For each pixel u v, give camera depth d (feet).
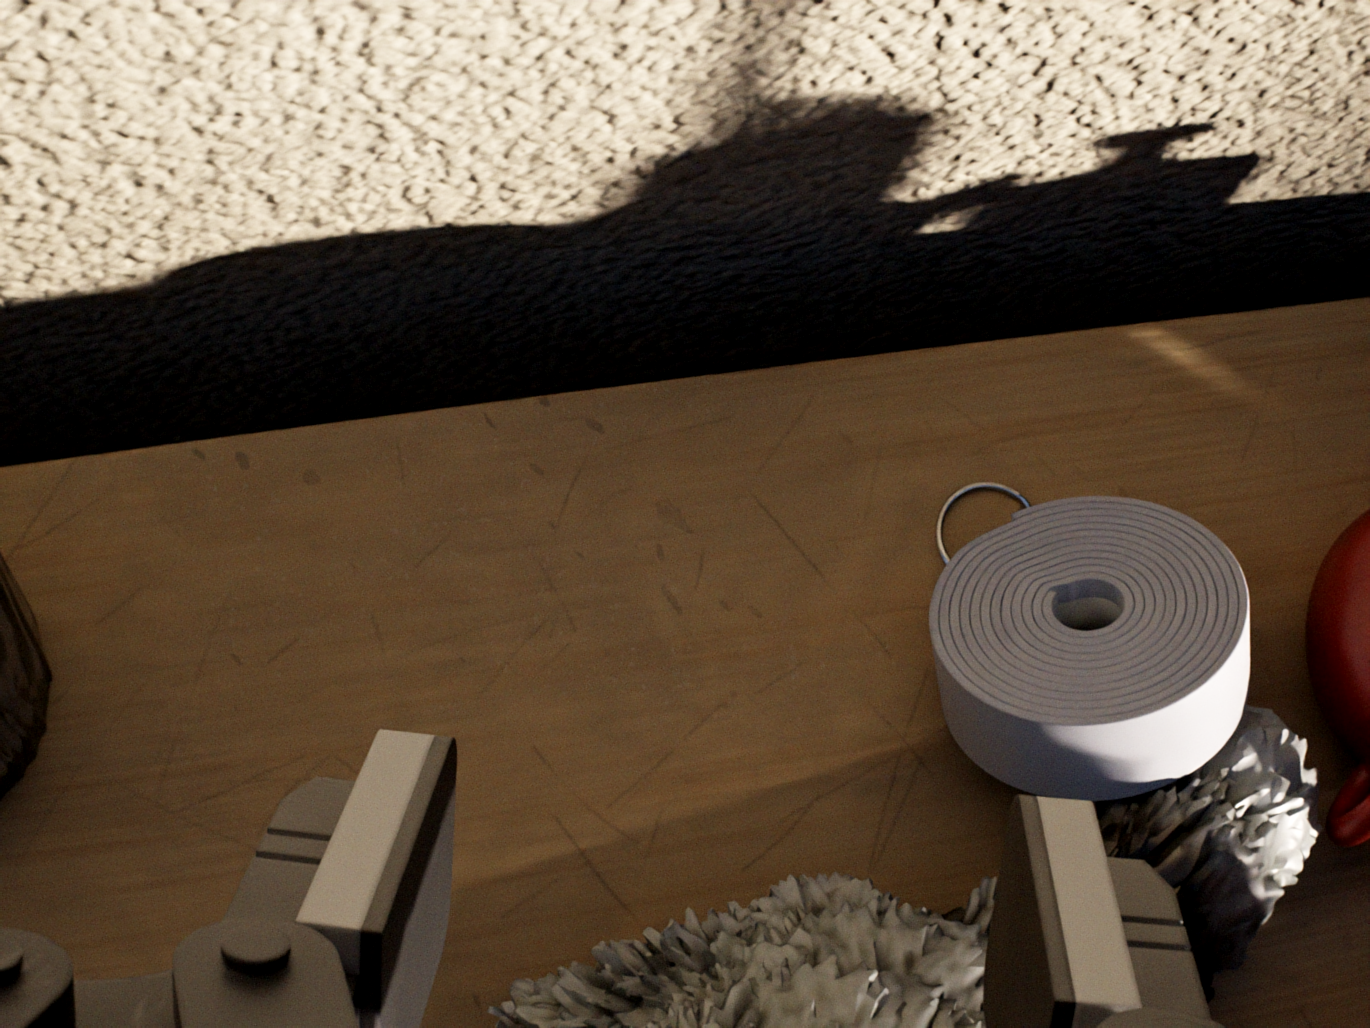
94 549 1.839
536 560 1.905
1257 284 2.446
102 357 2.000
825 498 1.971
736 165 1.887
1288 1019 1.888
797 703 1.905
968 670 1.781
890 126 1.871
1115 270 2.316
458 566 1.891
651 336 2.238
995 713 1.751
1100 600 1.846
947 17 1.698
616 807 1.847
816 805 1.878
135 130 1.607
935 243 2.147
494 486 1.921
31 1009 0.461
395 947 0.540
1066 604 1.849
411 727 1.839
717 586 1.927
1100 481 2.025
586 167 1.833
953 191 2.032
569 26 1.598
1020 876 0.595
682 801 1.859
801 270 2.147
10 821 1.753
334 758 1.819
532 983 1.746
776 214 2.005
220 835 1.781
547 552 1.910
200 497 1.871
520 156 1.788
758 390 1.994
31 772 1.769
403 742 0.612
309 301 1.980
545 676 1.874
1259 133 2.032
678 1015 1.489
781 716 1.898
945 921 1.644
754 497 1.960
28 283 1.816
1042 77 1.833
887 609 1.947
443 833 0.618
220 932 0.501
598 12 1.587
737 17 1.635
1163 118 1.960
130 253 1.805
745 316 2.237
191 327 1.979
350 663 1.847
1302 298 2.524
